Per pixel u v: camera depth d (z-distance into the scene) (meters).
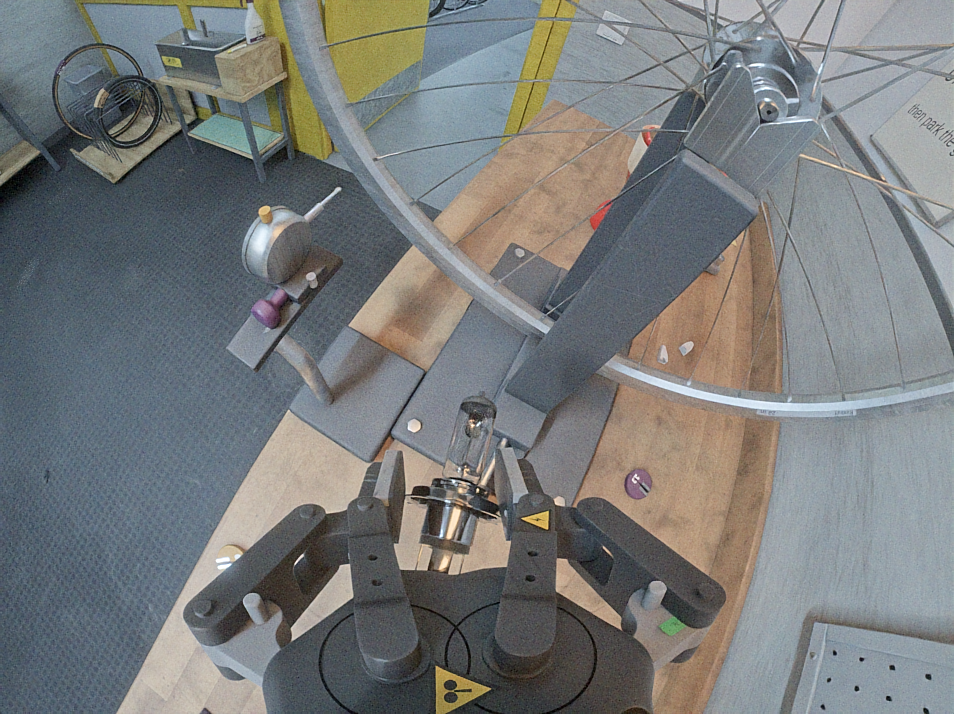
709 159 0.128
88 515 0.905
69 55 1.063
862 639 0.160
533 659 0.054
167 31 1.285
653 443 0.467
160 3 1.097
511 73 2.596
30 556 0.757
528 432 0.385
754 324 0.595
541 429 0.428
